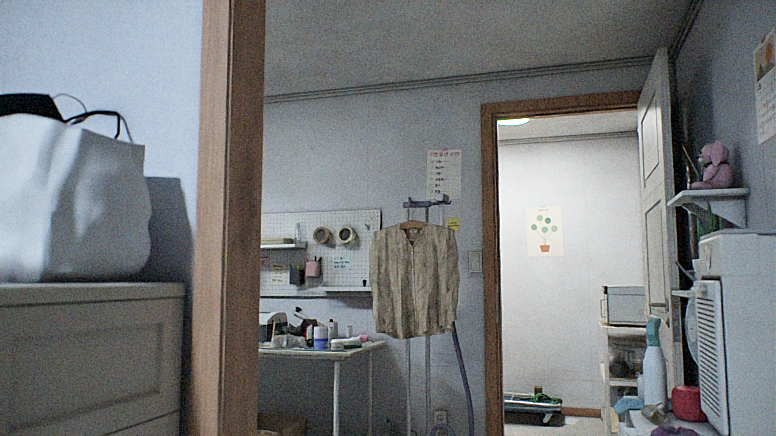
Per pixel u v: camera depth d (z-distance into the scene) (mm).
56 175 864
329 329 3135
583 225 4841
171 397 1048
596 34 2880
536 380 4837
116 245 953
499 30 2833
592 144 4881
